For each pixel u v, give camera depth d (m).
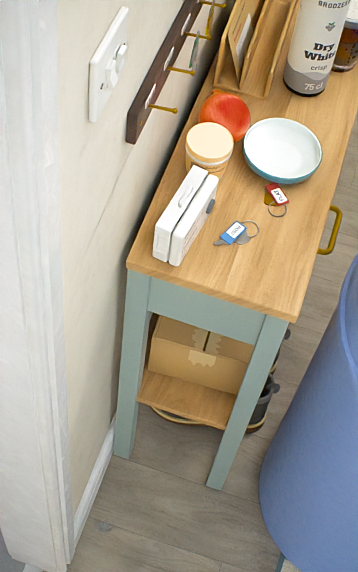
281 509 1.797
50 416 1.131
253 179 1.398
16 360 0.990
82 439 1.581
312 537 1.720
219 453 1.796
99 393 1.607
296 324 2.200
